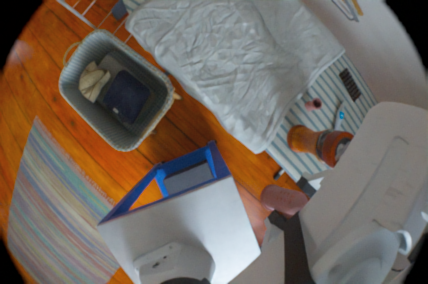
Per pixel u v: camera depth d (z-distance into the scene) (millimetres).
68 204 1337
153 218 464
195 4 408
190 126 1307
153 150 1317
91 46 651
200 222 471
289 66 444
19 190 1288
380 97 639
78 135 1267
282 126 468
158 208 461
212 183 461
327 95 462
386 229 59
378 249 61
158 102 840
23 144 1233
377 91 632
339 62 449
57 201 1328
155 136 1304
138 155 1316
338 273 62
